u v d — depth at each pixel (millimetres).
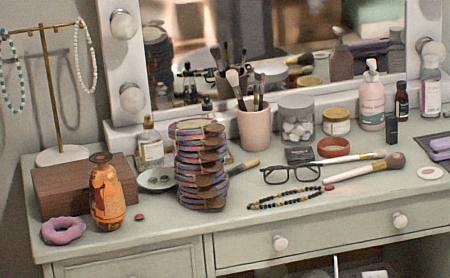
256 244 2138
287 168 2195
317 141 2377
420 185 2159
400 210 2188
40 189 2121
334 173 2230
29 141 2438
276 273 2341
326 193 2152
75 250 2026
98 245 2034
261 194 2168
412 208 2194
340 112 2393
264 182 2215
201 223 2076
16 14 2305
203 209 2127
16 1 2293
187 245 2096
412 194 2161
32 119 2417
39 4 2308
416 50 2482
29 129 2426
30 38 2336
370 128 2401
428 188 2164
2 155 2437
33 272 2586
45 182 2148
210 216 2099
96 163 1999
